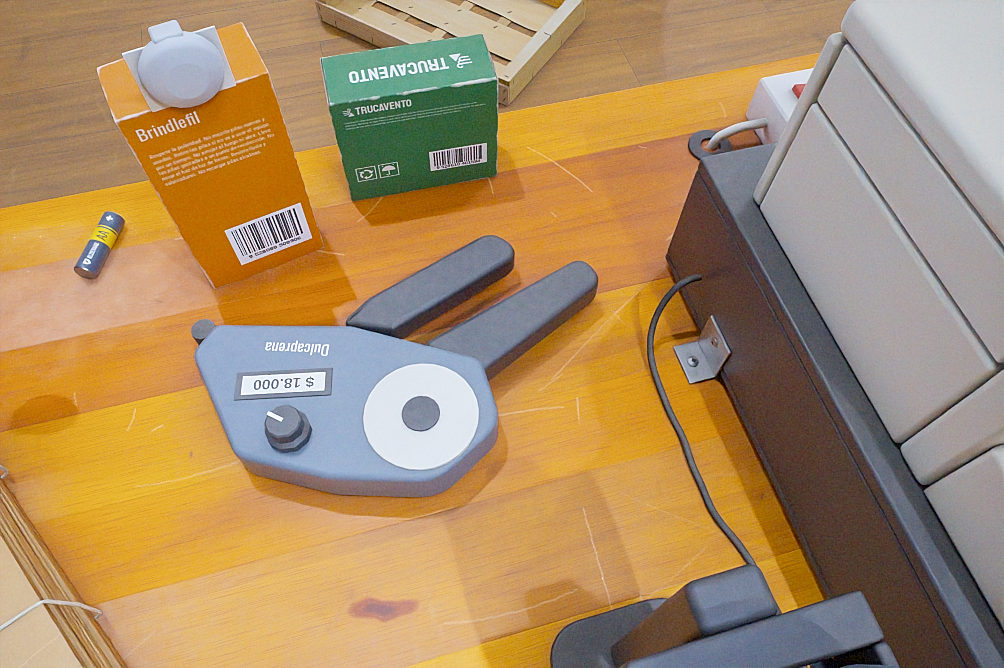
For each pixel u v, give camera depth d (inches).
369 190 21.10
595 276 18.80
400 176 20.92
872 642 9.05
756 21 79.72
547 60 75.80
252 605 15.83
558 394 18.41
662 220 21.18
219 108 15.35
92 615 15.55
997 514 11.31
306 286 19.88
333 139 70.25
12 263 20.10
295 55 75.94
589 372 18.73
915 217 11.61
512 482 17.27
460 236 20.79
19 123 70.65
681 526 16.81
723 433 17.96
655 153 22.46
